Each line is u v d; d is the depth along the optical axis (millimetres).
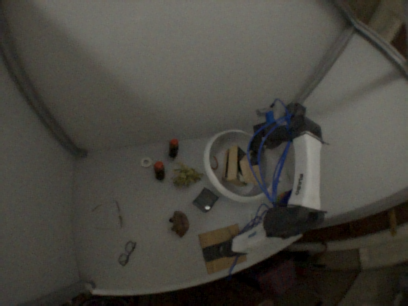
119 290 411
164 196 657
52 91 320
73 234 476
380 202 240
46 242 286
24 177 258
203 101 591
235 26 313
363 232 457
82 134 560
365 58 224
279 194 760
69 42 222
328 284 499
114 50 307
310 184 241
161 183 683
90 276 405
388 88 171
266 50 397
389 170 221
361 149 359
